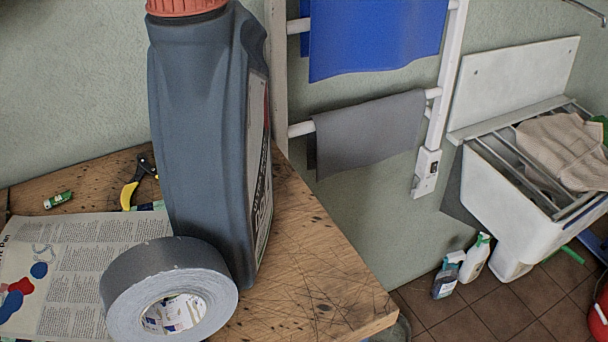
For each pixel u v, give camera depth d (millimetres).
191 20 304
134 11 594
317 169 847
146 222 587
